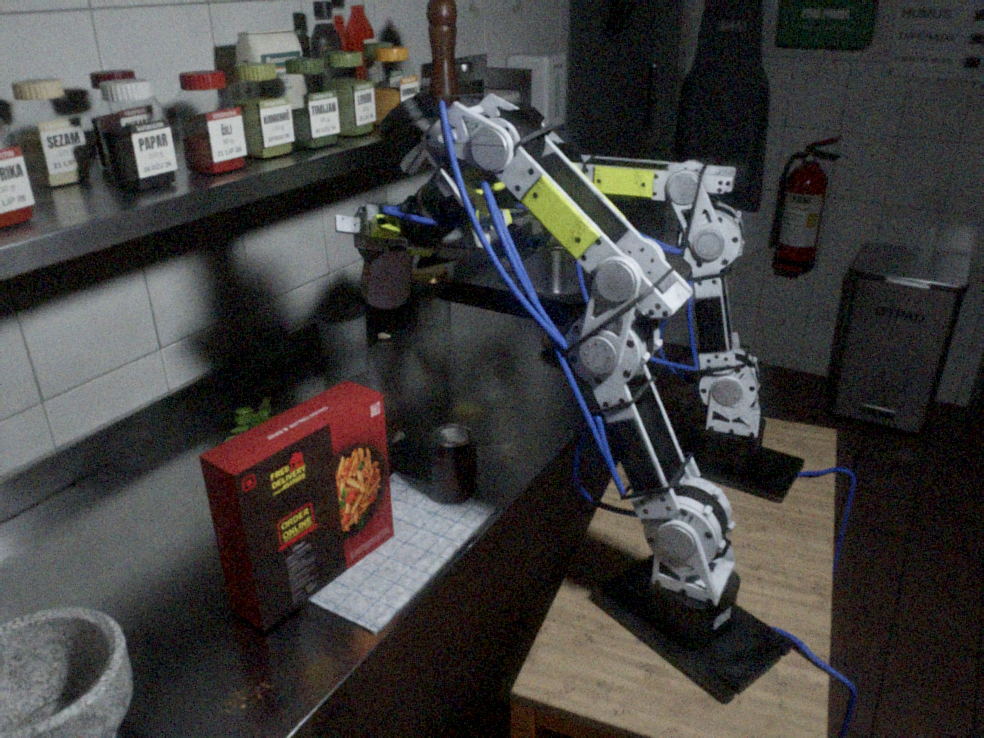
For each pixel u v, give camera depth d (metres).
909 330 2.731
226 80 1.261
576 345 0.823
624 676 0.877
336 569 0.959
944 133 2.775
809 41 2.765
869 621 2.074
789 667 0.884
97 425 1.194
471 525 1.055
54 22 1.007
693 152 3.187
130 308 1.201
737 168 3.131
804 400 3.157
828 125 2.962
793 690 0.855
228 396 1.389
